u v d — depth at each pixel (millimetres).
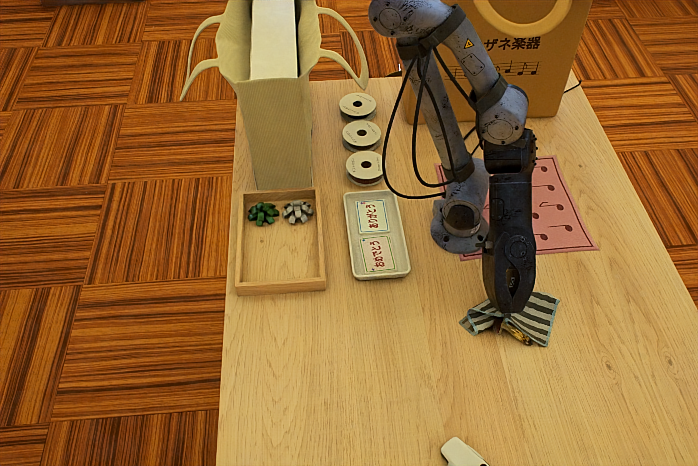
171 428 1646
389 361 968
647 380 945
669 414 910
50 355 1788
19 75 2657
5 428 1649
